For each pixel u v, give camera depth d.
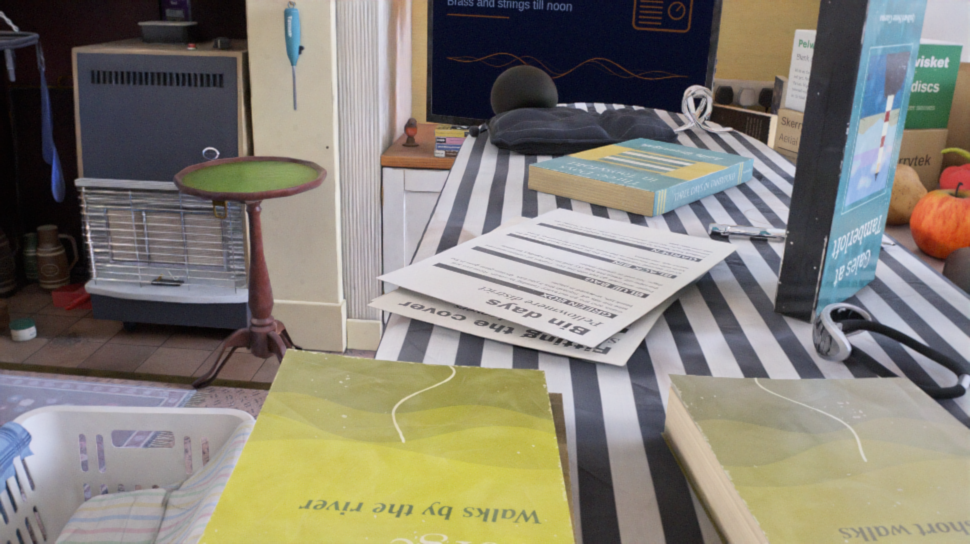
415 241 2.118
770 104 2.313
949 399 0.397
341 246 2.131
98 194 2.074
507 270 0.514
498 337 0.435
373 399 0.323
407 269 0.510
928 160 1.009
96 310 2.148
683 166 0.758
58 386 1.951
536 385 0.344
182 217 2.032
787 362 0.429
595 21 1.924
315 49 1.931
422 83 2.438
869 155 0.470
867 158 0.469
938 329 0.477
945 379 0.417
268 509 0.254
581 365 0.421
